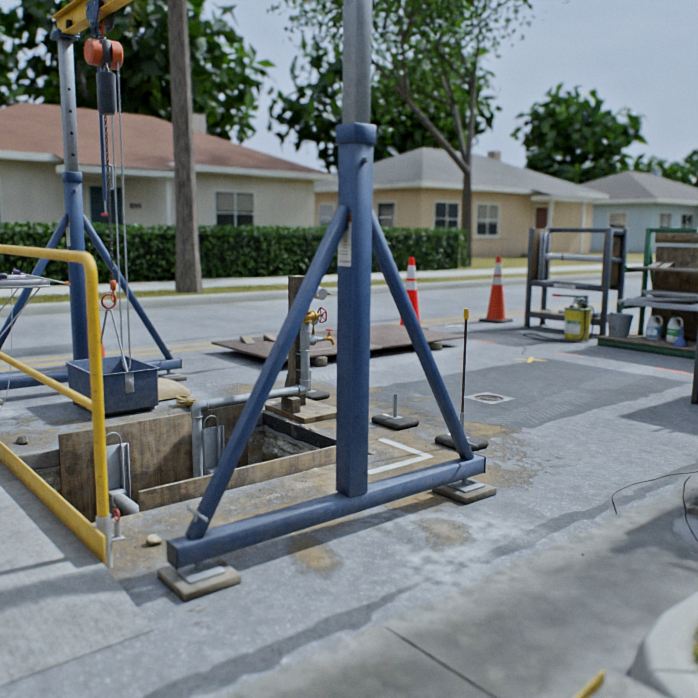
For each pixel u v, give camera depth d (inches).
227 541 99.53
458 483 133.56
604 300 330.47
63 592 92.06
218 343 276.95
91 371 97.66
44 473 156.91
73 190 201.84
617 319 305.60
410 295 344.75
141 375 186.55
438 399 125.63
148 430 169.37
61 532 108.87
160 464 172.59
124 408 184.82
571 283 358.67
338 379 112.00
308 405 192.81
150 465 170.94
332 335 301.37
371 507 116.58
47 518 114.03
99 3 170.96
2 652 80.71
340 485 114.31
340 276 109.08
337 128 105.83
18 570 96.69
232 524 102.20
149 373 187.90
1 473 134.54
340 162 106.43
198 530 96.98
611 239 325.88
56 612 88.18
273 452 189.39
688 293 286.98
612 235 325.96
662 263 302.09
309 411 186.46
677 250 301.98
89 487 162.07
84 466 160.66
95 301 96.20
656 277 310.27
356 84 102.90
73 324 208.57
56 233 201.44
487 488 132.24
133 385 185.27
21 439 160.78
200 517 96.48
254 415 100.22
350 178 104.99
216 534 98.79
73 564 98.59
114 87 173.51
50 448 157.60
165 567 100.02
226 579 97.00
